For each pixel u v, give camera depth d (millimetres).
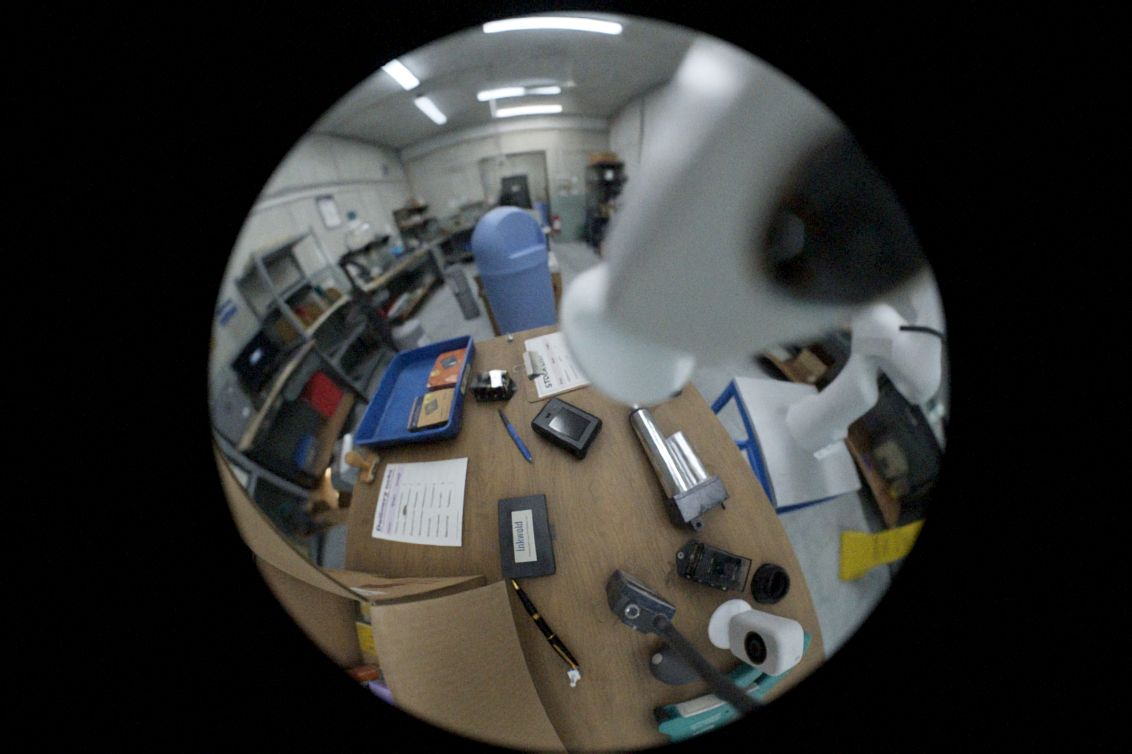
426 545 222
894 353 124
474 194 3177
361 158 1074
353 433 563
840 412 258
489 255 888
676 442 291
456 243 3786
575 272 2898
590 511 264
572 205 3918
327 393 1009
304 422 887
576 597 189
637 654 130
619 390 82
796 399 456
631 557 219
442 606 94
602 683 104
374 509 246
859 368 208
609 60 712
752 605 142
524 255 931
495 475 303
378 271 1978
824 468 309
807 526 620
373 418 352
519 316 1182
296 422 805
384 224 2013
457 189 2974
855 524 488
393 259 2358
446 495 276
